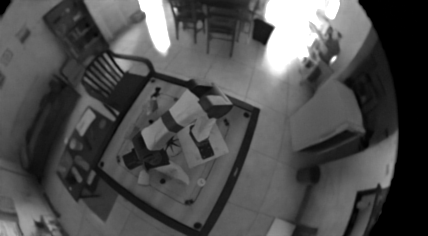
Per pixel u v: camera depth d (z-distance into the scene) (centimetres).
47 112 137.6
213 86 34.3
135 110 84.1
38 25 73.0
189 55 190.4
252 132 68.3
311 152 110.9
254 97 151.7
